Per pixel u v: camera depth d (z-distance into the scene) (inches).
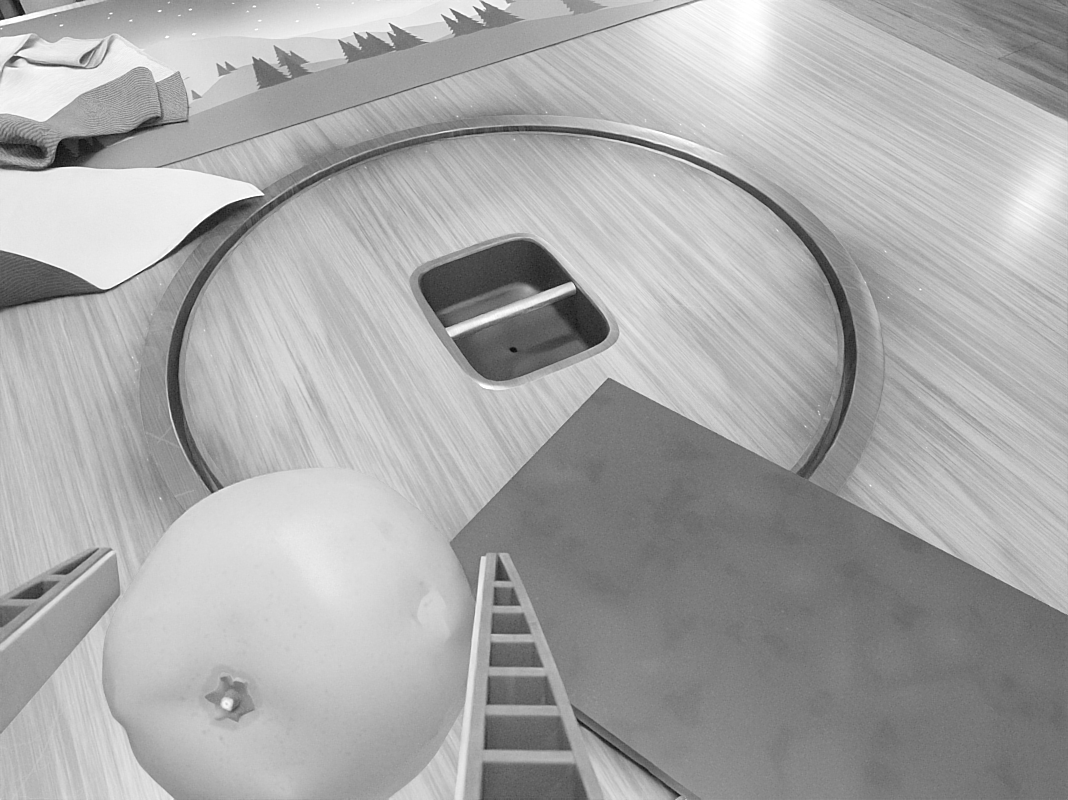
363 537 5.86
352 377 17.05
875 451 15.40
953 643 12.11
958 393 16.29
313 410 16.48
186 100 24.28
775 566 13.03
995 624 12.29
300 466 15.56
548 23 27.30
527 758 4.14
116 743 12.21
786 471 14.25
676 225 20.13
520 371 19.02
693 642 12.22
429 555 6.15
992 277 18.52
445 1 28.61
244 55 26.35
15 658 5.20
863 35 26.29
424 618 5.88
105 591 6.33
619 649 12.17
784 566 13.02
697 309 18.13
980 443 15.46
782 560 13.09
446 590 6.13
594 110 23.69
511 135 23.00
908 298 18.14
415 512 6.50
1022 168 21.26
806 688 11.72
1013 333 17.34
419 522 6.38
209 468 15.58
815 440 15.65
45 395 16.88
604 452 14.62
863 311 17.85
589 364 17.12
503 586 6.01
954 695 11.60
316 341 17.77
